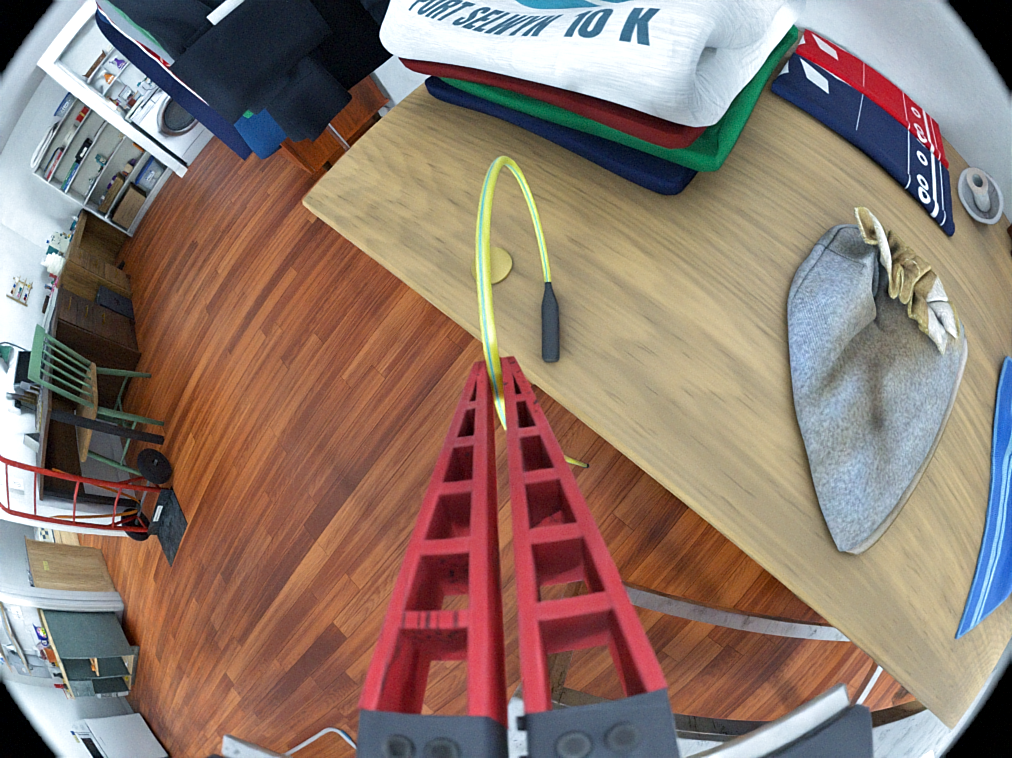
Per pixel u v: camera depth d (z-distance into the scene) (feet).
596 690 2.526
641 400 0.661
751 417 0.599
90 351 4.373
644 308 0.696
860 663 1.717
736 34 0.375
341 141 3.795
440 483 0.262
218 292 4.965
